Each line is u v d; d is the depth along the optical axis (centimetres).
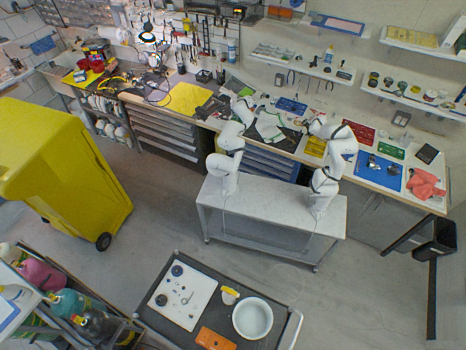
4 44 244.0
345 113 211.2
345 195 197.3
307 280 222.3
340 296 212.5
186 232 252.9
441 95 155.8
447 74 151.6
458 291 177.8
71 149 170.8
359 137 199.3
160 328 127.6
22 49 274.8
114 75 258.6
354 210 204.9
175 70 263.4
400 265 226.2
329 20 151.7
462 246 191.7
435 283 205.9
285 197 184.0
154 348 190.9
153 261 235.1
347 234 234.2
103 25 239.8
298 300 212.2
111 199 232.8
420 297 208.2
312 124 167.8
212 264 233.3
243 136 201.2
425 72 157.1
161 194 280.1
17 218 262.7
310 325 199.6
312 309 207.2
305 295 214.5
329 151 136.3
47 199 164.0
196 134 231.2
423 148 182.7
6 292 105.4
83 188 194.8
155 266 232.2
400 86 162.8
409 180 171.9
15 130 156.7
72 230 216.9
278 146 194.3
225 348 121.5
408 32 140.6
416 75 161.1
